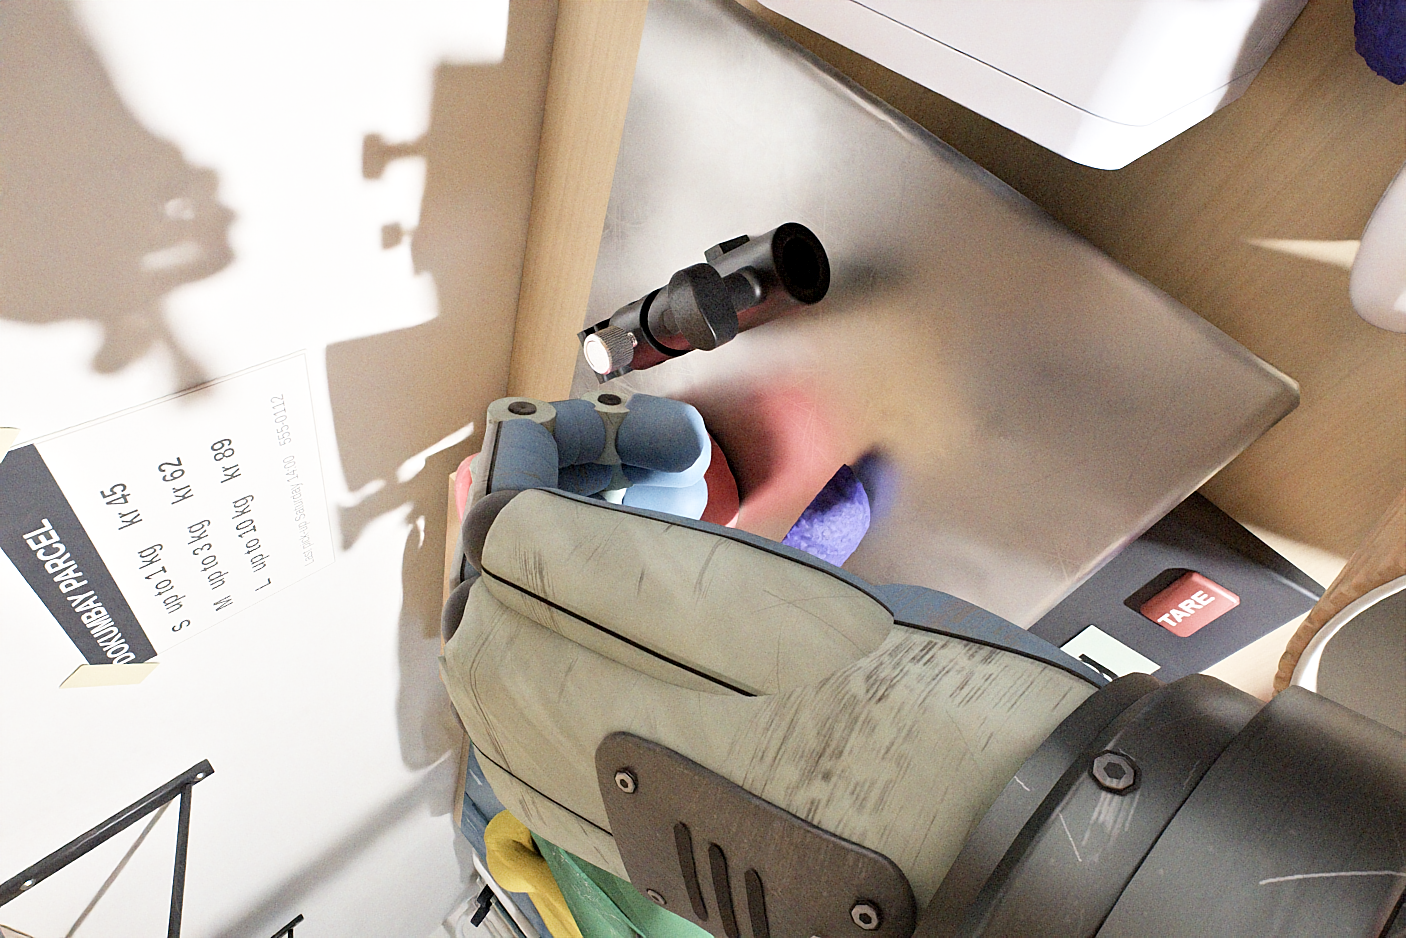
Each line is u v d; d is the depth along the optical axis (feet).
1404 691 0.612
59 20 0.792
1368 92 0.630
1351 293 0.593
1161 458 0.737
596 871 1.731
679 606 0.286
